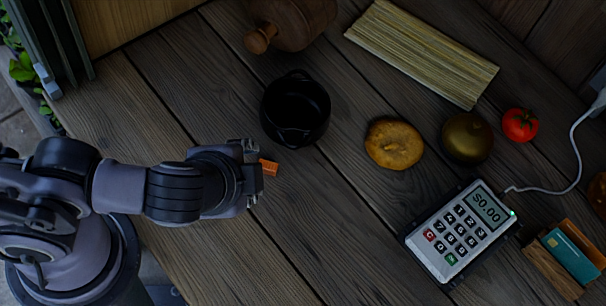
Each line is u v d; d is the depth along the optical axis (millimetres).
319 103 915
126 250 747
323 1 904
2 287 1563
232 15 994
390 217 855
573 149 945
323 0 904
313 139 865
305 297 788
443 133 904
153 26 958
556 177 918
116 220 765
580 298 829
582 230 880
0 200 442
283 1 875
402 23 1017
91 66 880
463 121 892
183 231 812
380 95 960
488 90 981
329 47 985
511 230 829
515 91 986
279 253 813
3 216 442
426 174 894
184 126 890
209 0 1055
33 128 1792
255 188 622
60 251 595
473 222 796
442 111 951
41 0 719
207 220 823
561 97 992
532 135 911
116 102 894
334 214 849
